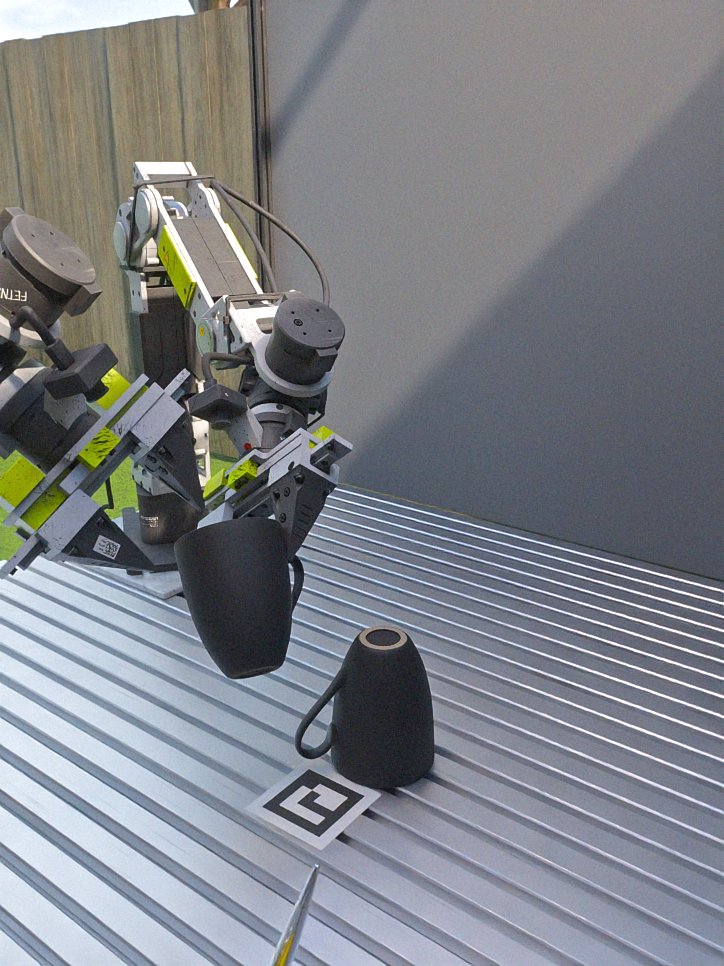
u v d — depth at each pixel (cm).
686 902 60.1
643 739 75.9
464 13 107.5
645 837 64.8
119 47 376.8
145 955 55.2
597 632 93.5
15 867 63.9
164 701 81.8
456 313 118.7
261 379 82.8
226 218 364.6
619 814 67.1
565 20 100.3
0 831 65.7
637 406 106.4
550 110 103.9
